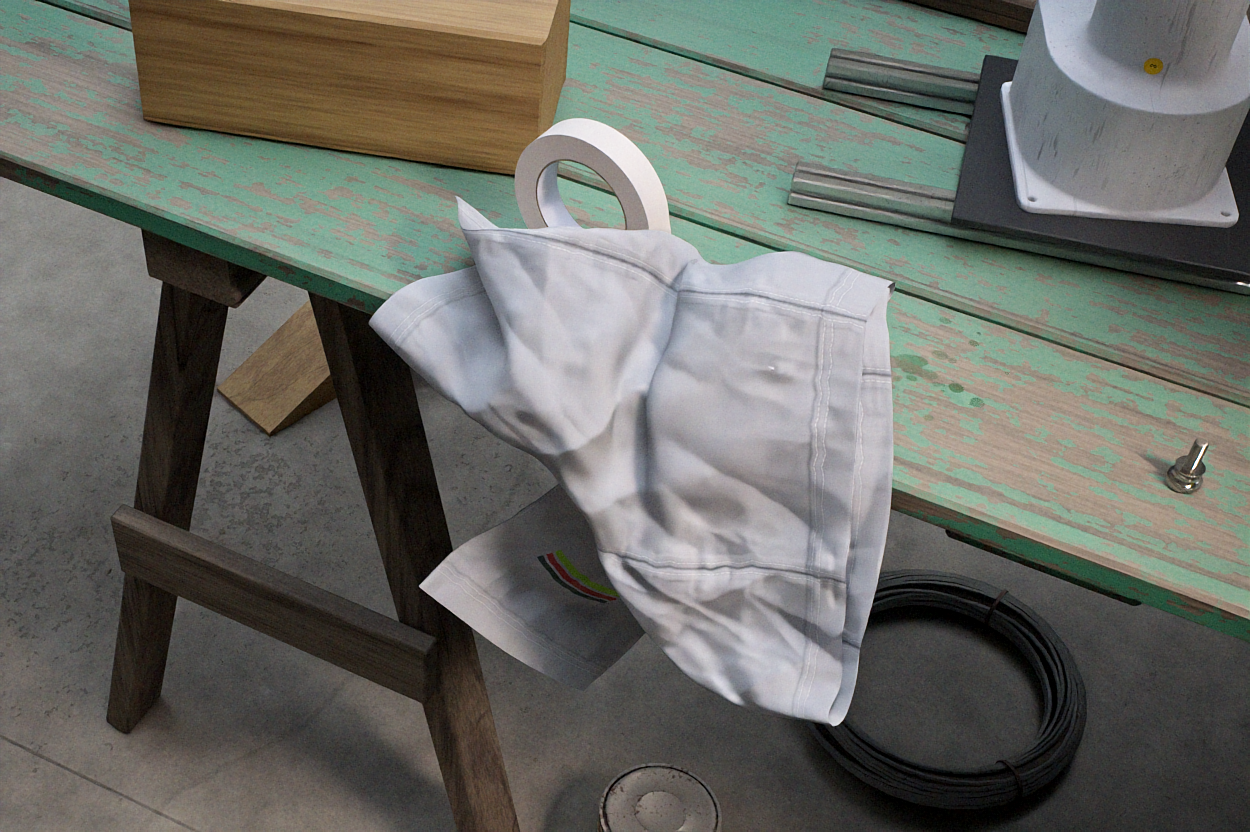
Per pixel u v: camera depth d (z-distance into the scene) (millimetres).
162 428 1359
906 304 1030
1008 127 1088
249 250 1055
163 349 1290
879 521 949
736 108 1149
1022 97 1069
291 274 1052
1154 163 1007
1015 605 1828
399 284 1032
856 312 930
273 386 2038
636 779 1590
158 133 1120
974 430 964
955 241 1067
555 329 962
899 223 1071
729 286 955
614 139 969
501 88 1047
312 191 1086
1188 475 928
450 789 1523
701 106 1150
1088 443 960
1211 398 984
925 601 1853
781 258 957
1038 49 1041
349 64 1056
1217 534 919
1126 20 978
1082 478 943
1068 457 953
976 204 1047
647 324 985
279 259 1048
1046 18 1039
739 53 1189
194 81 1091
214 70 1081
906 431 963
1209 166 1021
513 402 972
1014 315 1025
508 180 1096
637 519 1015
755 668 1018
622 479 1003
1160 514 927
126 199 1079
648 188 970
